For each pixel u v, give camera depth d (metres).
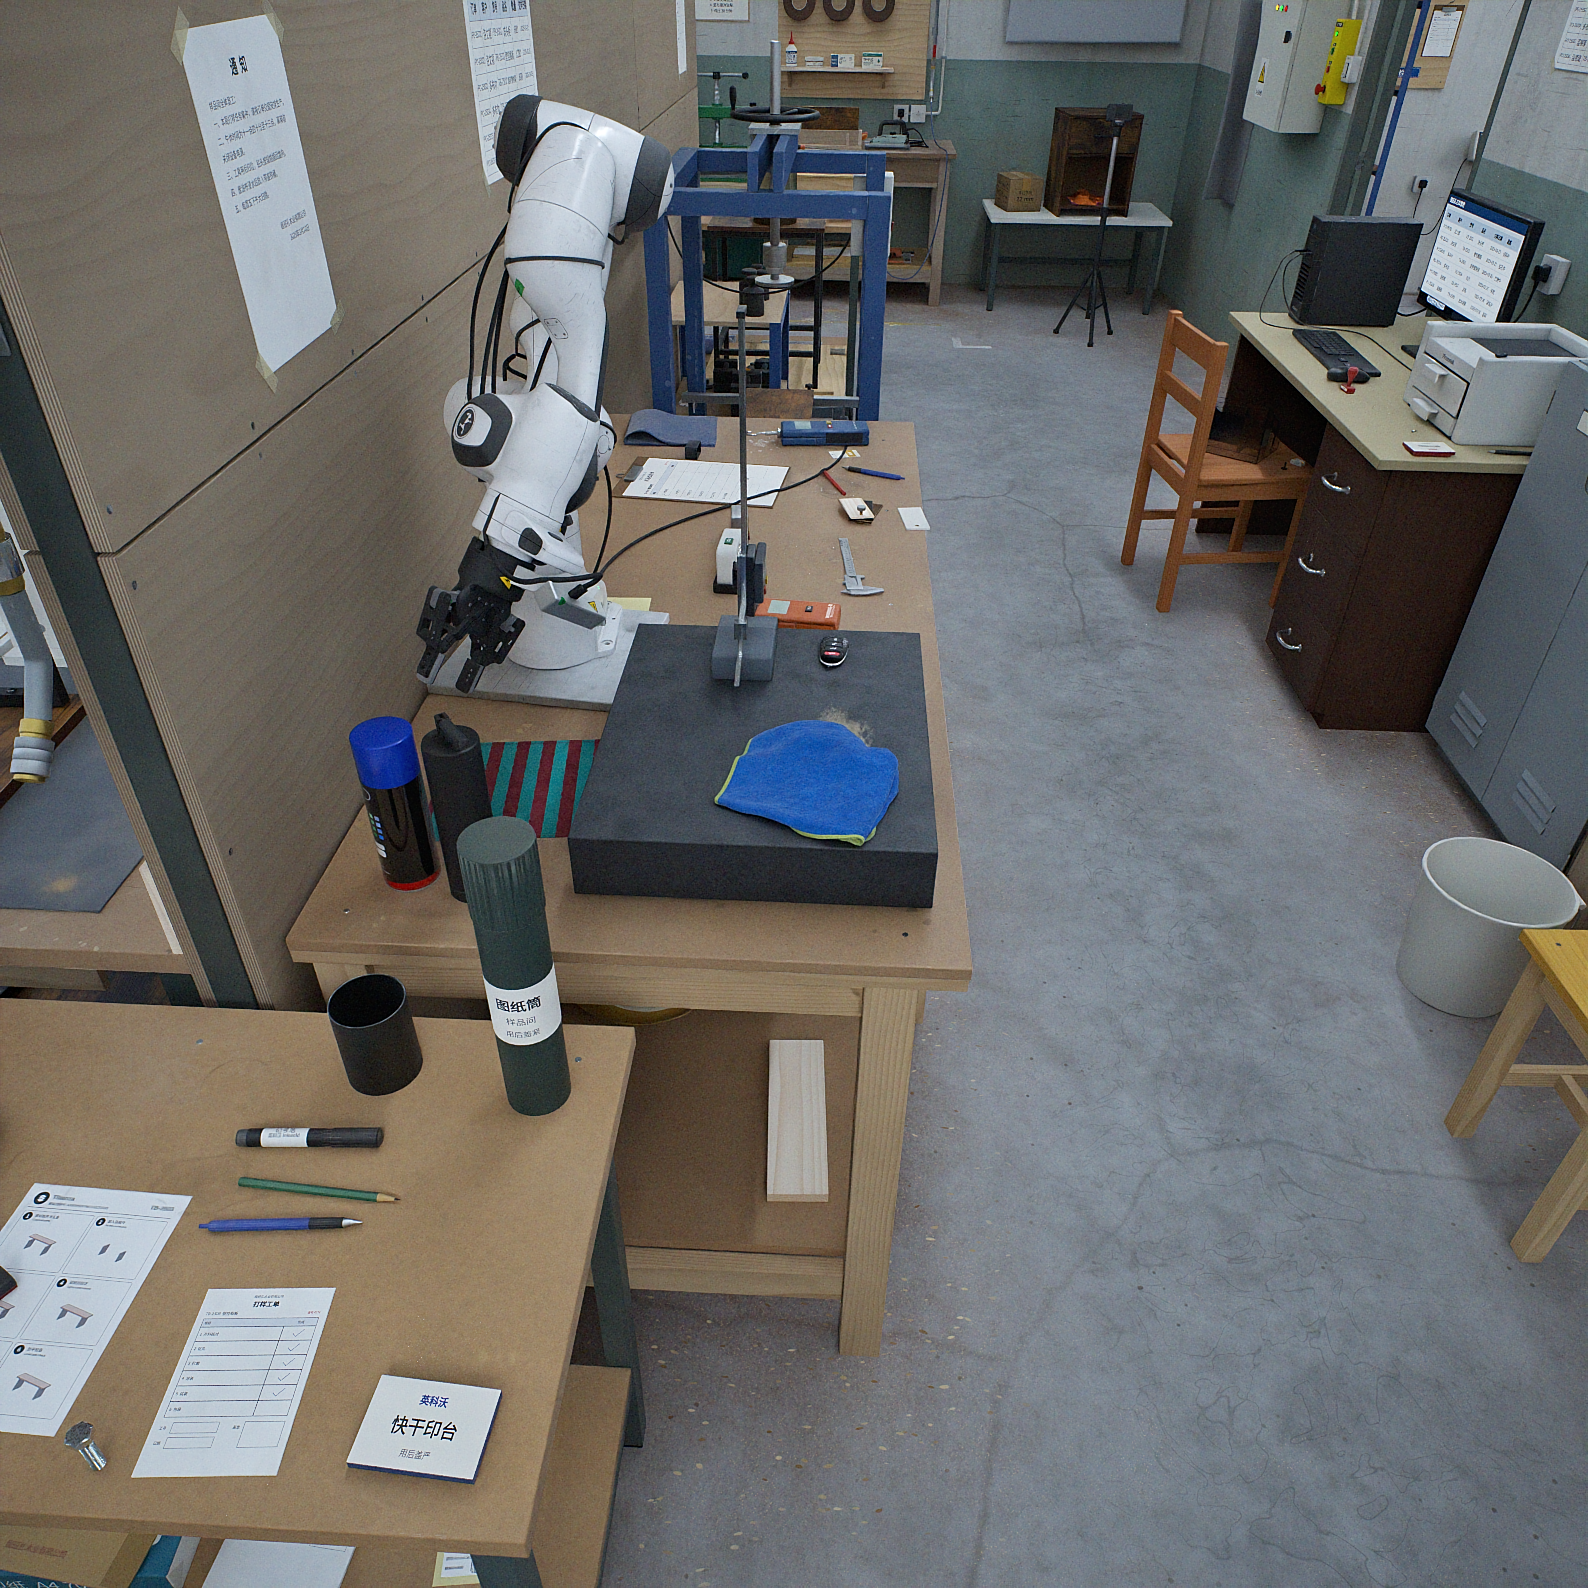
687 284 3.283
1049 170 6.655
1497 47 6.494
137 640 1.005
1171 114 6.761
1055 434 5.081
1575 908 2.164
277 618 1.241
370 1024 1.175
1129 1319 1.788
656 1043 1.964
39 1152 1.082
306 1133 1.082
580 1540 1.332
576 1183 1.061
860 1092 1.388
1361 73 4.469
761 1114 1.847
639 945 1.258
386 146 1.480
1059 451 4.908
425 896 1.319
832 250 6.928
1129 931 2.499
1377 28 4.345
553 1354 0.932
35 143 0.846
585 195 1.312
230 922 1.197
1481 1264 1.870
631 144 1.400
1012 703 3.253
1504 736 2.684
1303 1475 1.607
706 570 2.020
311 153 1.277
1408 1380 1.716
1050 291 7.237
